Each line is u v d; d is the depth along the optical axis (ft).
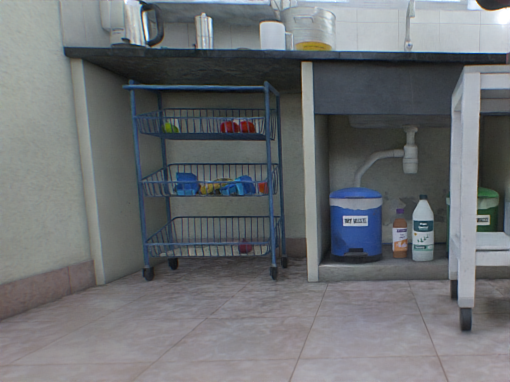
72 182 5.032
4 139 4.096
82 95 5.074
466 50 7.055
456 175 4.481
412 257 6.169
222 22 6.685
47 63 4.657
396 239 6.040
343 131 7.165
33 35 4.465
